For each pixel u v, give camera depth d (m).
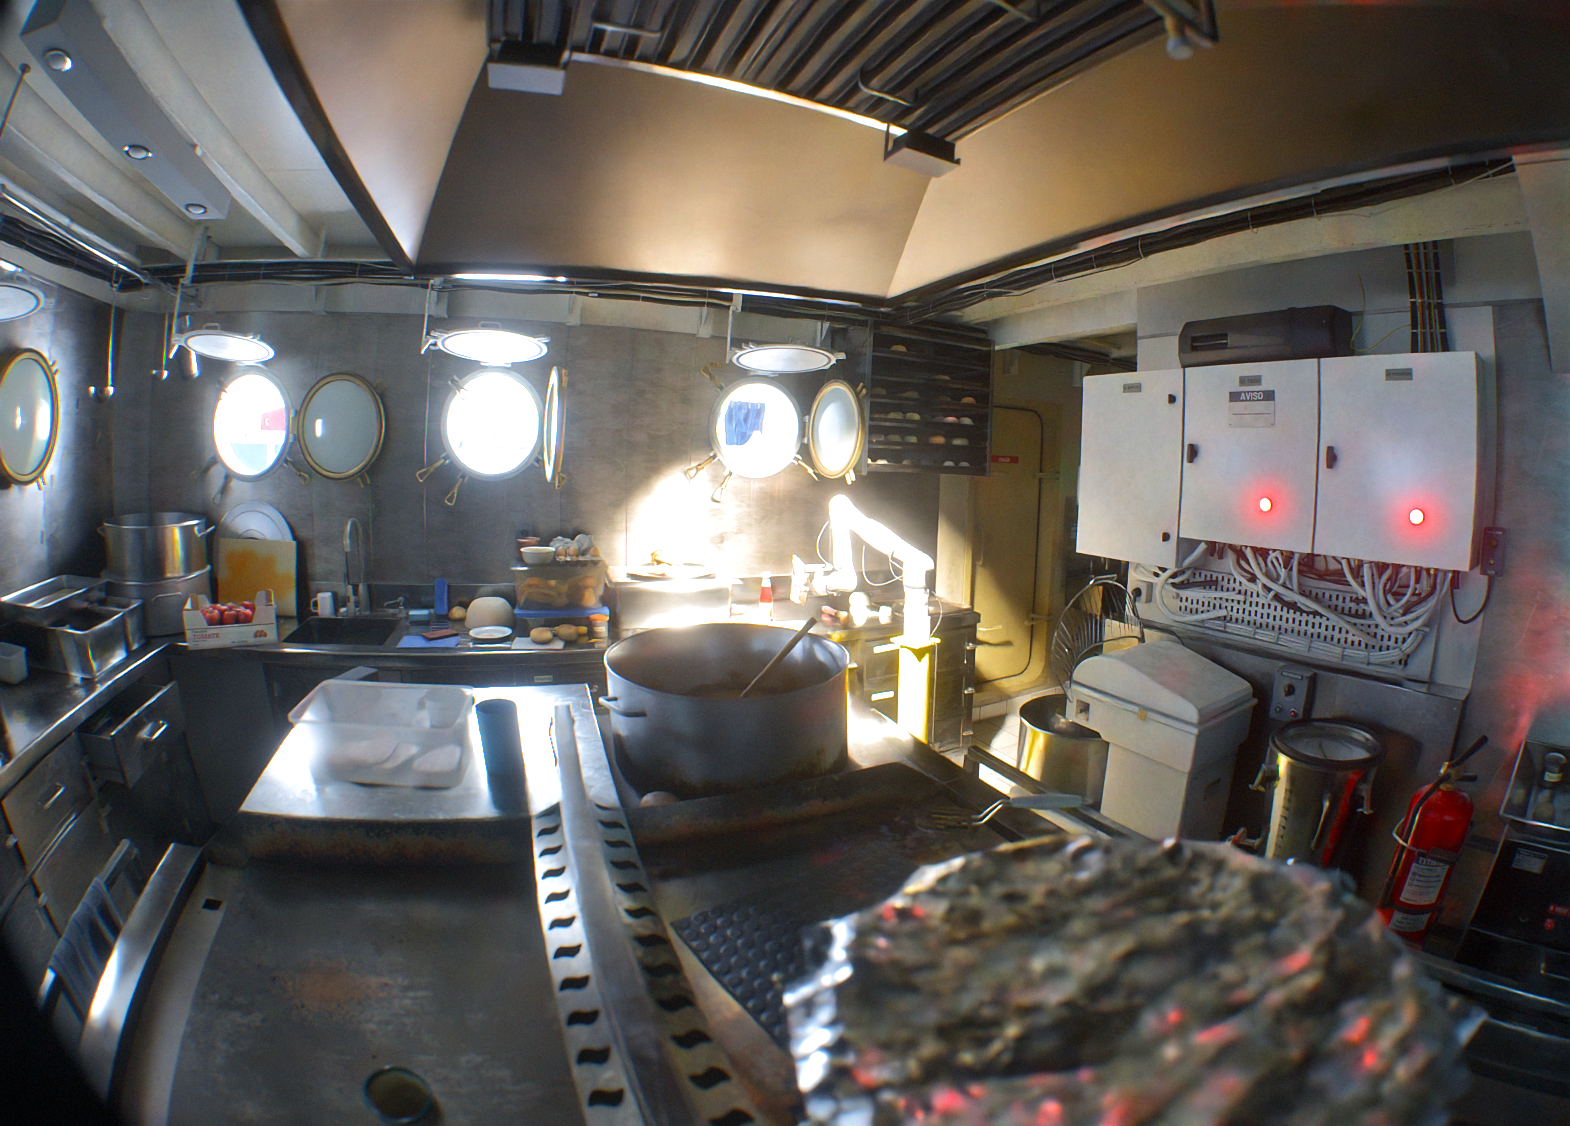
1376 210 1.499
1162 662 1.951
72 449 0.758
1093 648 4.368
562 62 0.618
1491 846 0.965
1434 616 1.512
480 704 0.981
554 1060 0.444
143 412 1.222
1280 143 0.723
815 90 0.847
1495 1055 0.349
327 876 0.576
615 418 2.634
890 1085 0.244
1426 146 0.594
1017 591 4.173
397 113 0.555
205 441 1.479
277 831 0.556
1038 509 4.247
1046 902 0.439
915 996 0.327
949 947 0.381
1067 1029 0.299
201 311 1.375
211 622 1.172
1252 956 0.341
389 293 1.997
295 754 0.748
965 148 1.002
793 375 3.116
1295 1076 0.222
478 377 2.248
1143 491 2.268
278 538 1.706
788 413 3.183
